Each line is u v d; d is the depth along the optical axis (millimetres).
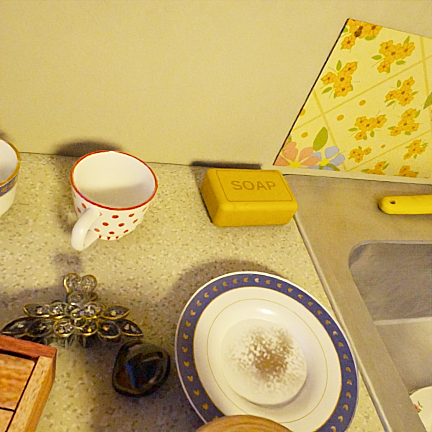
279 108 420
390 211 491
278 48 369
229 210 379
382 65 403
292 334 333
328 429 279
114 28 325
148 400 275
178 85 375
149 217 382
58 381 267
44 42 322
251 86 393
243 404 277
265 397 293
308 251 417
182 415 275
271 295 342
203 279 353
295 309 340
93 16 315
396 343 594
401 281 540
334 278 401
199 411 262
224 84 385
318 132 452
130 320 288
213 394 273
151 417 269
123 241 355
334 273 406
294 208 407
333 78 402
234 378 296
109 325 294
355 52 385
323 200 479
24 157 385
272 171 429
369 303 563
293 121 437
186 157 443
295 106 423
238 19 341
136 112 387
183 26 336
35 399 215
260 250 395
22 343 232
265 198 398
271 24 351
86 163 335
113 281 327
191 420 275
